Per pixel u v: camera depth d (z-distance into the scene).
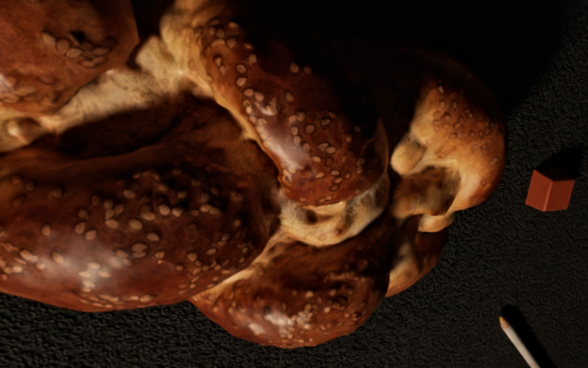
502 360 0.327
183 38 0.110
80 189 0.097
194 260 0.109
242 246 0.119
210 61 0.105
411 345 0.267
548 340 0.351
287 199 0.130
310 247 0.151
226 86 0.106
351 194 0.129
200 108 0.120
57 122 0.106
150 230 0.101
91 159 0.104
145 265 0.103
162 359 0.187
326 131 0.113
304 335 0.144
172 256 0.105
